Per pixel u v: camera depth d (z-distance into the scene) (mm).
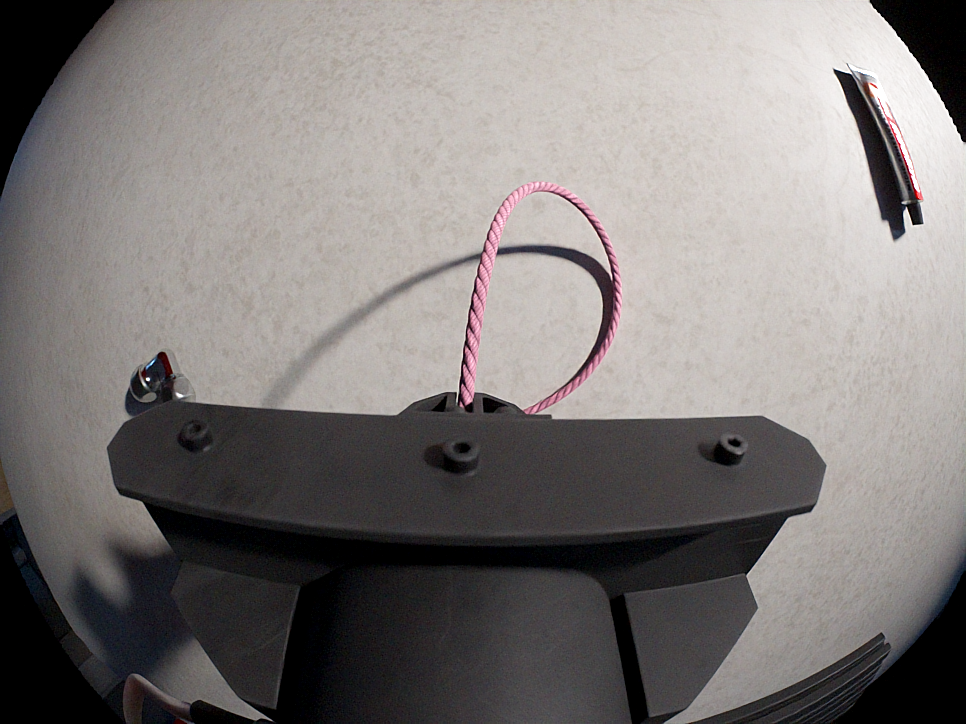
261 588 68
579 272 219
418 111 216
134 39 227
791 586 227
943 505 202
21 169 274
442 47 210
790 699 222
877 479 211
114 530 290
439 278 227
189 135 232
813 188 197
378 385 238
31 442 308
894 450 207
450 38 209
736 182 203
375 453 57
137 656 334
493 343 228
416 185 222
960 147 149
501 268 223
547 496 53
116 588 309
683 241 211
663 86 200
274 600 66
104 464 279
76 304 263
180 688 326
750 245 207
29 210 269
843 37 170
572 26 200
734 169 202
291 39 217
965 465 194
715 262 210
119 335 258
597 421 65
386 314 232
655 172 208
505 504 51
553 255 219
